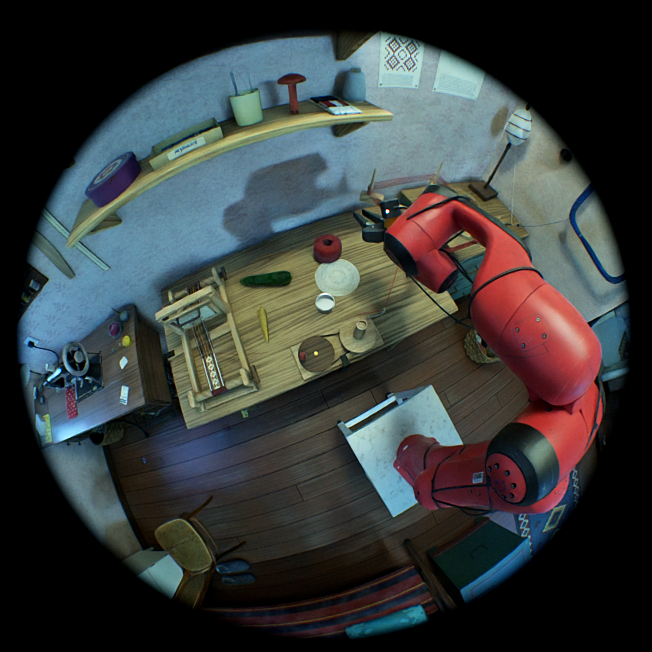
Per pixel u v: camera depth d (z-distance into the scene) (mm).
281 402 1420
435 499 353
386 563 1037
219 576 971
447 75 397
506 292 196
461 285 1219
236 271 869
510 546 642
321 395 1433
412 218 353
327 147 643
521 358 181
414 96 496
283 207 832
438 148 763
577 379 125
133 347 751
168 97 280
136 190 337
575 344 130
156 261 751
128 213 512
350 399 1423
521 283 186
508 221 909
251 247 906
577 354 127
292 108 385
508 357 200
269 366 749
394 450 747
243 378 650
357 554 1075
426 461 541
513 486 145
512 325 187
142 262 712
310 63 337
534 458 138
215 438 1339
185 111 344
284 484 1252
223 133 384
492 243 239
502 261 214
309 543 1111
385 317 799
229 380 734
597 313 623
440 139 712
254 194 717
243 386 713
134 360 734
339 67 366
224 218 752
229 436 1347
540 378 161
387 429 773
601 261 517
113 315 839
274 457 1308
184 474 1247
